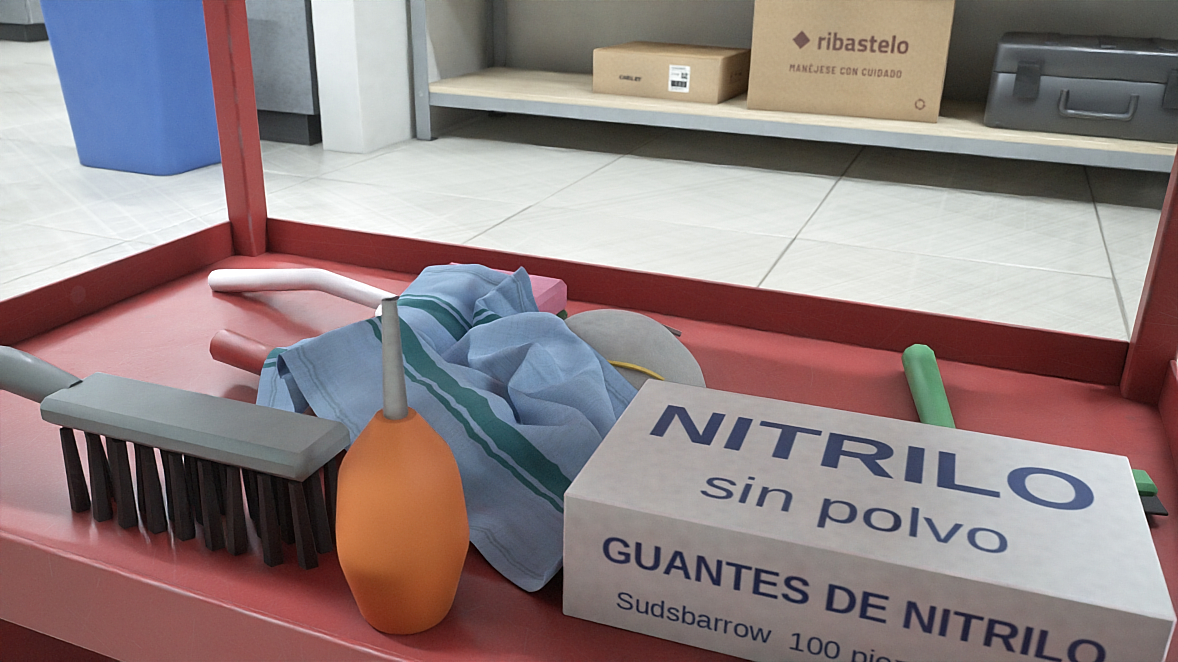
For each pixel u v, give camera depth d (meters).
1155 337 0.615
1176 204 0.586
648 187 1.859
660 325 0.619
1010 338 0.668
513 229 1.584
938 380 0.613
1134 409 0.620
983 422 0.600
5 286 1.296
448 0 2.294
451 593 0.413
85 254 1.428
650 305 0.761
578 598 0.418
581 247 1.503
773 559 0.379
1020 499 0.403
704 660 0.399
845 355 0.691
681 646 0.407
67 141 2.144
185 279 0.811
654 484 0.409
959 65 2.139
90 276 0.734
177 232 1.534
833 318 0.710
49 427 0.572
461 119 2.439
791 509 0.393
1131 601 0.342
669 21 2.342
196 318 0.732
